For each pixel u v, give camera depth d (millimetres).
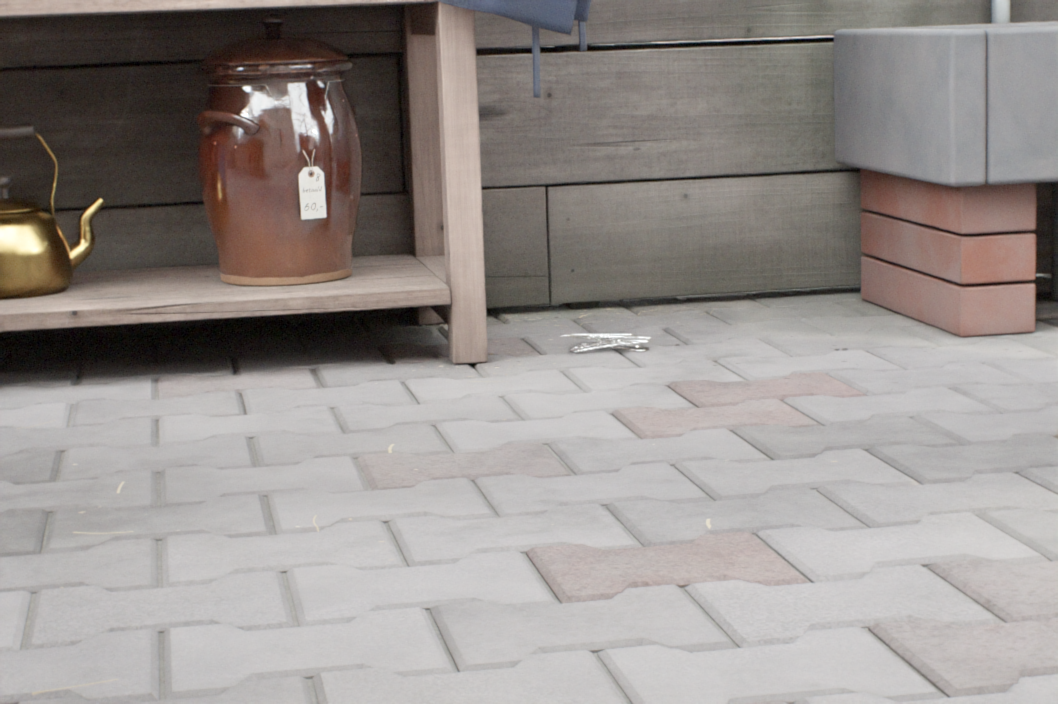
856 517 1790
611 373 2516
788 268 3095
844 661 1387
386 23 2925
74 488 1990
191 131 2900
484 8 2475
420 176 2921
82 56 2856
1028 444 2035
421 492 1920
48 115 2861
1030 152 2613
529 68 2972
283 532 1795
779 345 2682
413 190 2923
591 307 3069
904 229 2857
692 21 3006
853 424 2159
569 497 1883
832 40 3129
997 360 2523
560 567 1641
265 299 2550
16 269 2613
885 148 2825
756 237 3078
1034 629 1440
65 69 2856
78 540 1786
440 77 2563
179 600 1590
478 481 1970
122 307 2520
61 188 2880
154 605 1579
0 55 2836
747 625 1475
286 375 2586
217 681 1389
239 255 2665
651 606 1528
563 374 2553
